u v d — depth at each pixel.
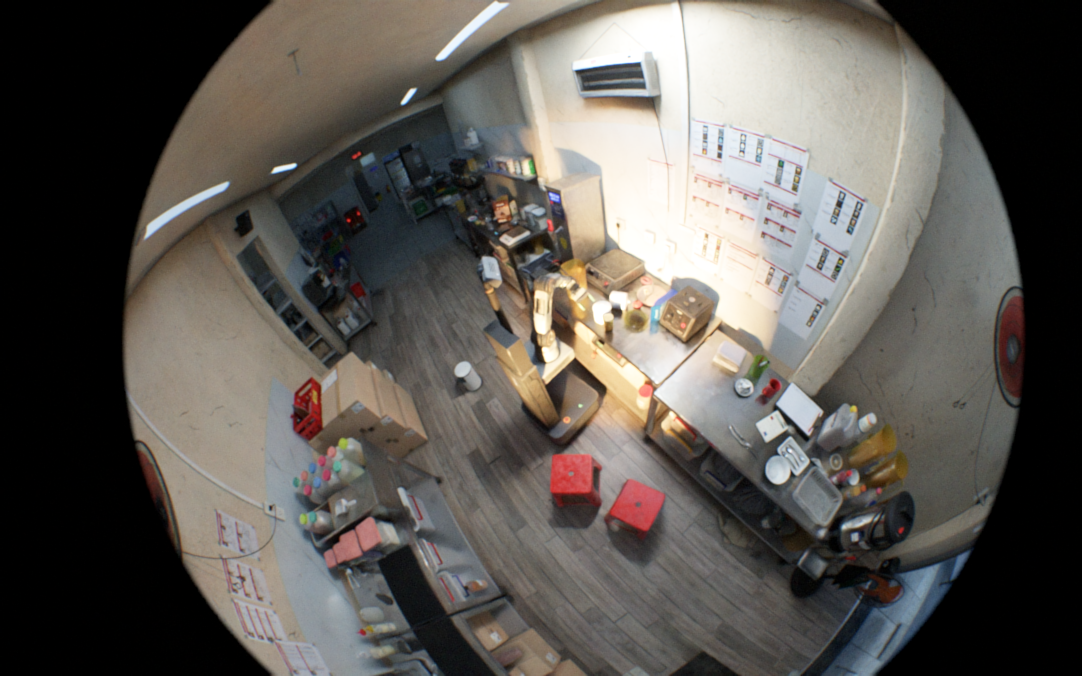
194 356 0.514
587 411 2.148
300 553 0.732
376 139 6.235
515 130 2.369
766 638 0.819
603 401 2.420
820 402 1.342
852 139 0.508
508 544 1.721
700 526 1.612
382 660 0.529
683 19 0.646
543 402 1.785
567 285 1.803
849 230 0.761
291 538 0.748
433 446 2.329
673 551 1.535
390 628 0.685
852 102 0.390
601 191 2.049
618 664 0.984
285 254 2.370
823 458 1.048
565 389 2.261
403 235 5.834
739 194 1.175
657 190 1.615
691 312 1.615
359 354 3.324
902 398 0.744
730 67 0.718
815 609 0.806
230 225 1.082
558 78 1.510
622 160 1.671
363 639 0.583
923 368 0.583
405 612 0.804
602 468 2.043
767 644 0.772
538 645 1.004
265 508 0.679
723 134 1.017
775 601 1.026
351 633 0.554
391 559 1.022
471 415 2.503
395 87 1.487
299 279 2.640
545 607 1.371
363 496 1.086
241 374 1.019
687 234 1.648
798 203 0.927
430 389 2.762
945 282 0.362
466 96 2.598
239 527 0.391
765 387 1.332
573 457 1.704
